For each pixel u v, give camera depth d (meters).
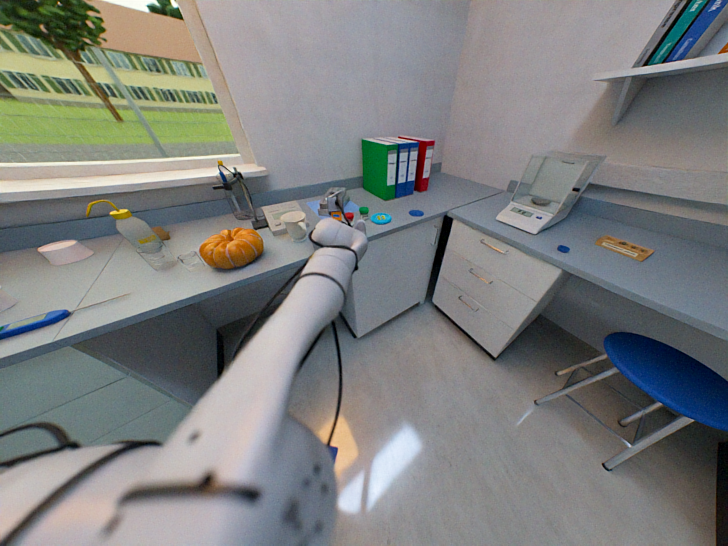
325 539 0.129
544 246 0.867
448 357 1.369
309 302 0.209
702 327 0.583
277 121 1.029
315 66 1.006
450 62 1.398
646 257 0.788
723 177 0.799
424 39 1.230
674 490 0.948
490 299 1.132
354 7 0.984
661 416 1.148
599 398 1.199
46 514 0.152
